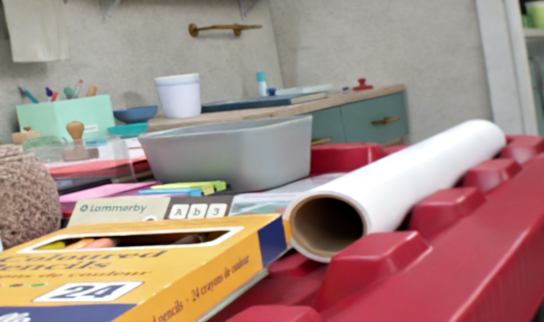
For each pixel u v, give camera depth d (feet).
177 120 5.511
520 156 1.824
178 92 5.742
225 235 1.063
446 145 1.645
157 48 6.528
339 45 7.961
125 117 5.598
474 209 1.283
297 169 2.145
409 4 7.577
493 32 7.227
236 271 0.993
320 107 6.043
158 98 6.480
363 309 0.846
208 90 7.107
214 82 7.201
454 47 7.463
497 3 7.162
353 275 0.978
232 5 7.592
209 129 2.396
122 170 2.268
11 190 1.522
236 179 2.032
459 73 7.486
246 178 2.026
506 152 1.842
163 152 2.100
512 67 7.209
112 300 0.787
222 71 7.331
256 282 1.163
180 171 2.096
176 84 5.730
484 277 0.904
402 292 0.890
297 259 1.275
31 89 5.314
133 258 0.980
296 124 2.112
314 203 1.281
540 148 1.851
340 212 1.379
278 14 8.185
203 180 2.074
